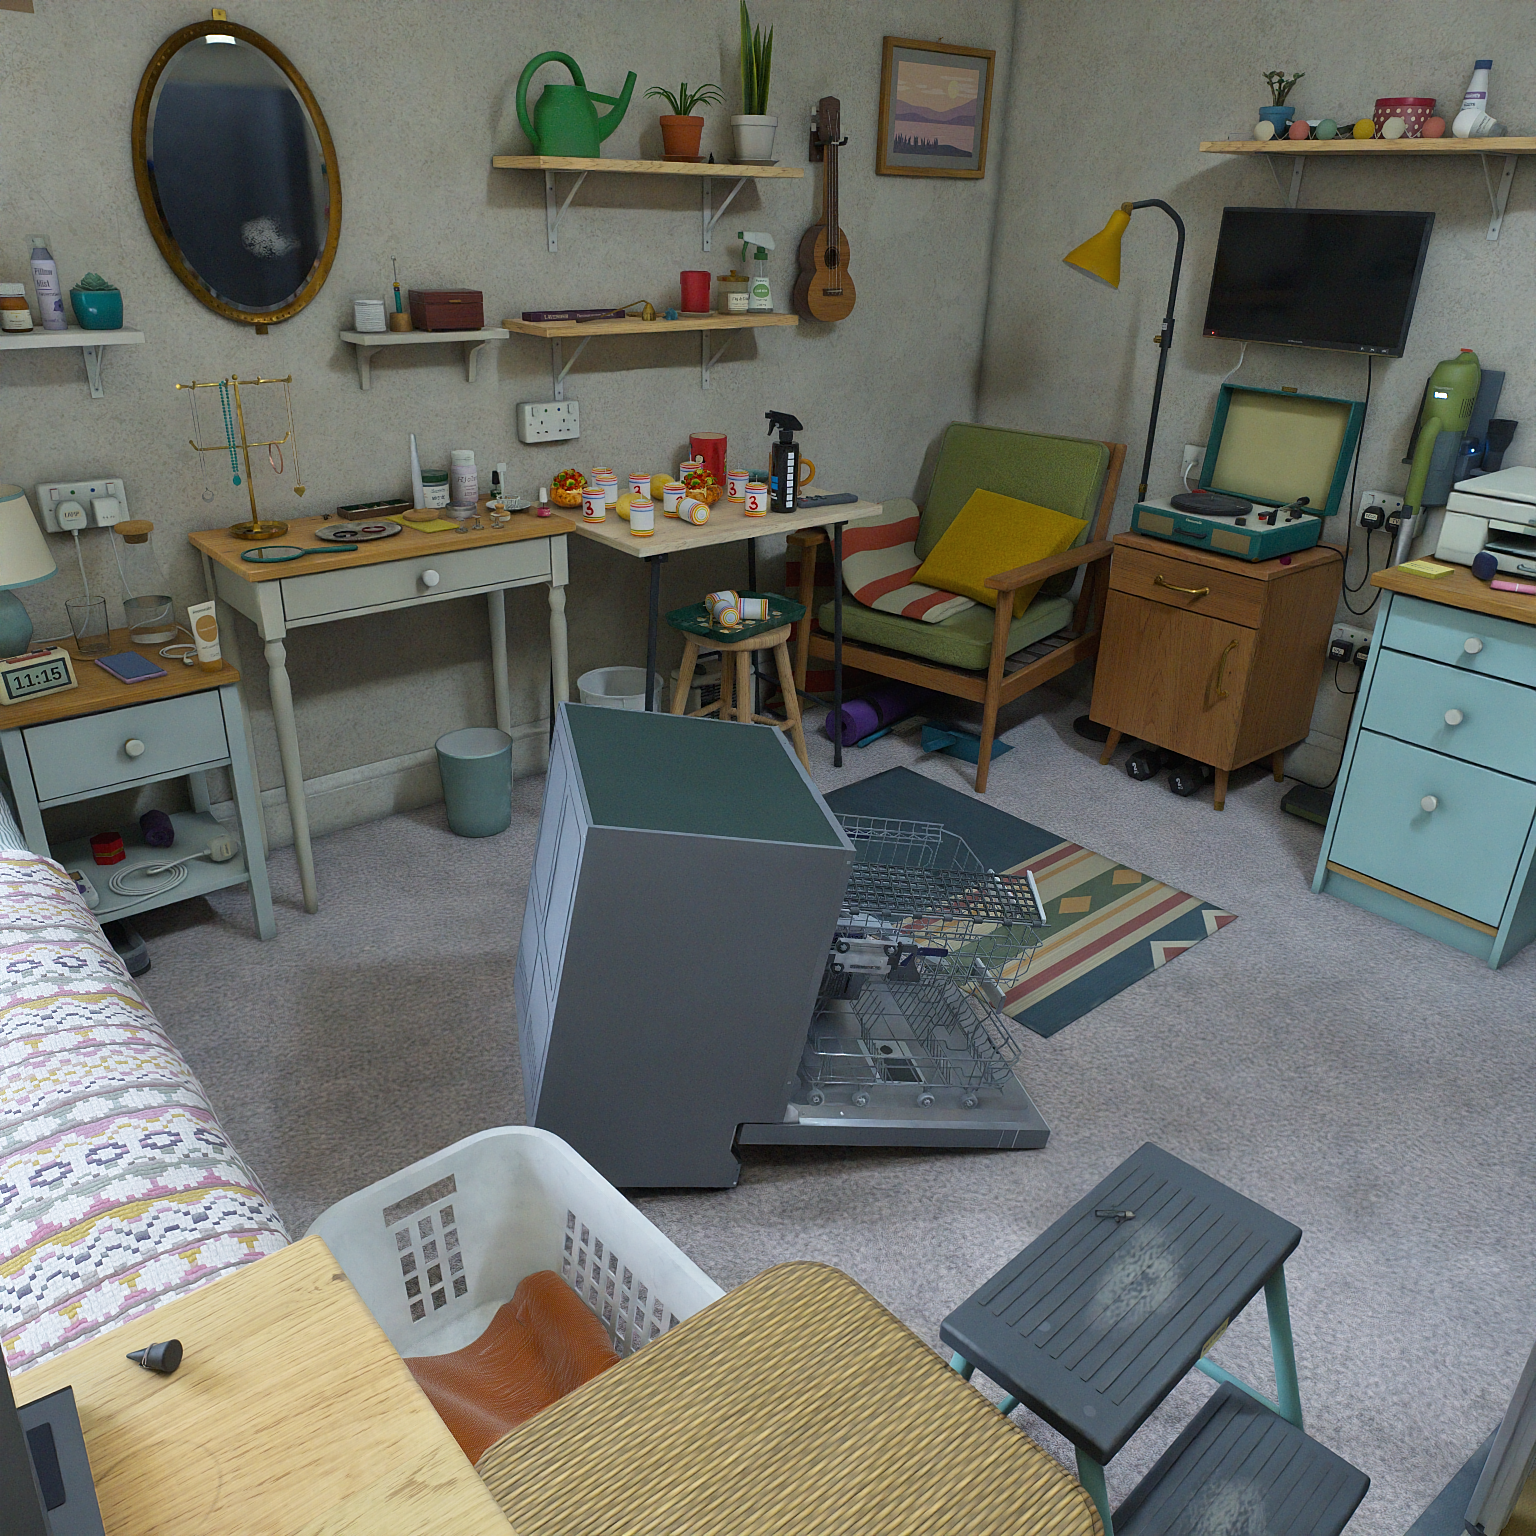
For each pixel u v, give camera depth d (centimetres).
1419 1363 166.8
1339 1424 158.1
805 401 346.5
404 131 254.4
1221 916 270.3
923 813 312.1
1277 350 314.4
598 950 167.9
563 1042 172.8
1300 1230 126.8
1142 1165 134.8
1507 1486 139.5
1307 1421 158.4
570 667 326.1
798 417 346.9
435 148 259.5
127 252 230.4
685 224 303.4
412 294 262.6
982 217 365.9
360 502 274.9
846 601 340.8
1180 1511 122.1
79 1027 128.8
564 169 267.4
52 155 218.2
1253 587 290.6
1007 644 322.8
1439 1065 225.4
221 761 234.7
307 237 248.5
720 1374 98.2
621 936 167.8
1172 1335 114.4
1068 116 342.9
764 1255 181.0
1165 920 268.1
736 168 284.2
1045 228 357.3
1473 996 245.6
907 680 331.7
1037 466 348.9
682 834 163.6
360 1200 155.3
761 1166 197.5
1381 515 299.4
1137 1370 111.0
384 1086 212.8
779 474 289.2
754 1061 181.7
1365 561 310.7
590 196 285.1
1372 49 280.8
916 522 365.4
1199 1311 117.0
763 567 357.4
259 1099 209.0
